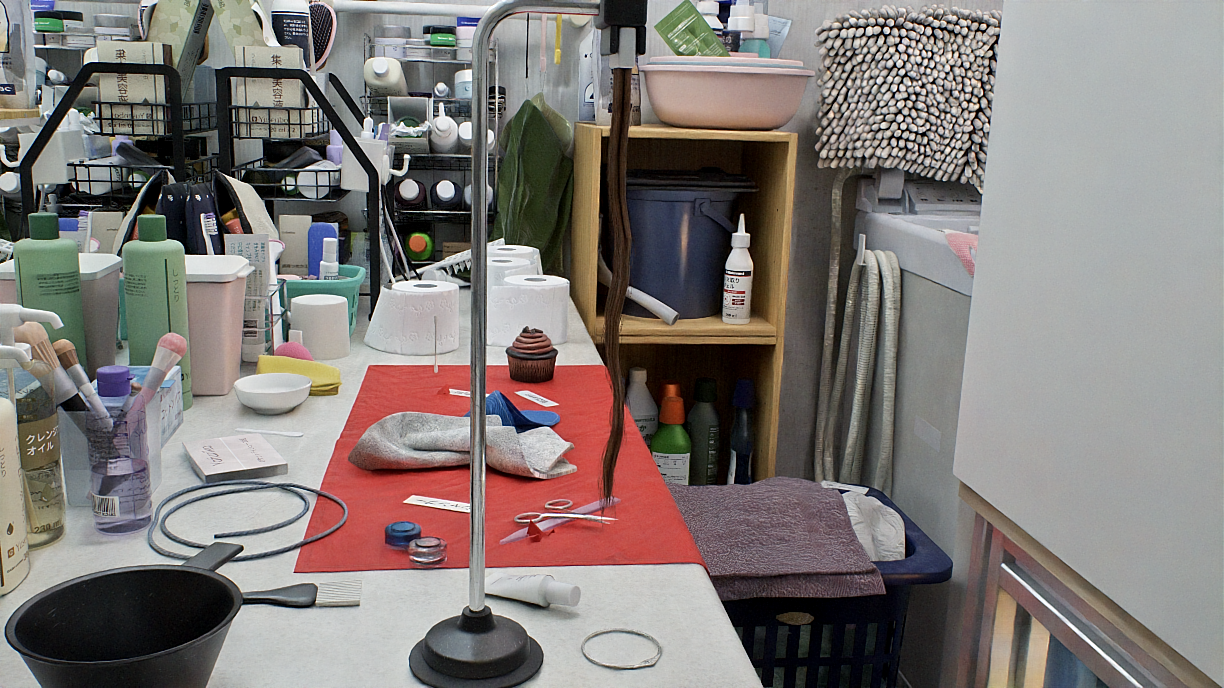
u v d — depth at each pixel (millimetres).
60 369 910
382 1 2099
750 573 1620
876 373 2123
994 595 782
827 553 1698
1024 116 711
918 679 1920
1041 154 690
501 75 2156
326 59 1938
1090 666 662
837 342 2364
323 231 1608
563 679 684
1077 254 648
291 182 1706
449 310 1509
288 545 869
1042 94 689
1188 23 549
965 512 1777
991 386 754
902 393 1995
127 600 686
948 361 1805
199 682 632
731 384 2314
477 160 628
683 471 2071
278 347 1390
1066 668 1847
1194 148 544
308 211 2171
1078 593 657
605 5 597
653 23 2167
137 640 685
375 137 1829
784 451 2406
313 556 848
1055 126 673
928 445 1882
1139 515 588
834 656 1738
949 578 1698
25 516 800
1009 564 771
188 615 686
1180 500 554
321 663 694
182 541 864
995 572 781
